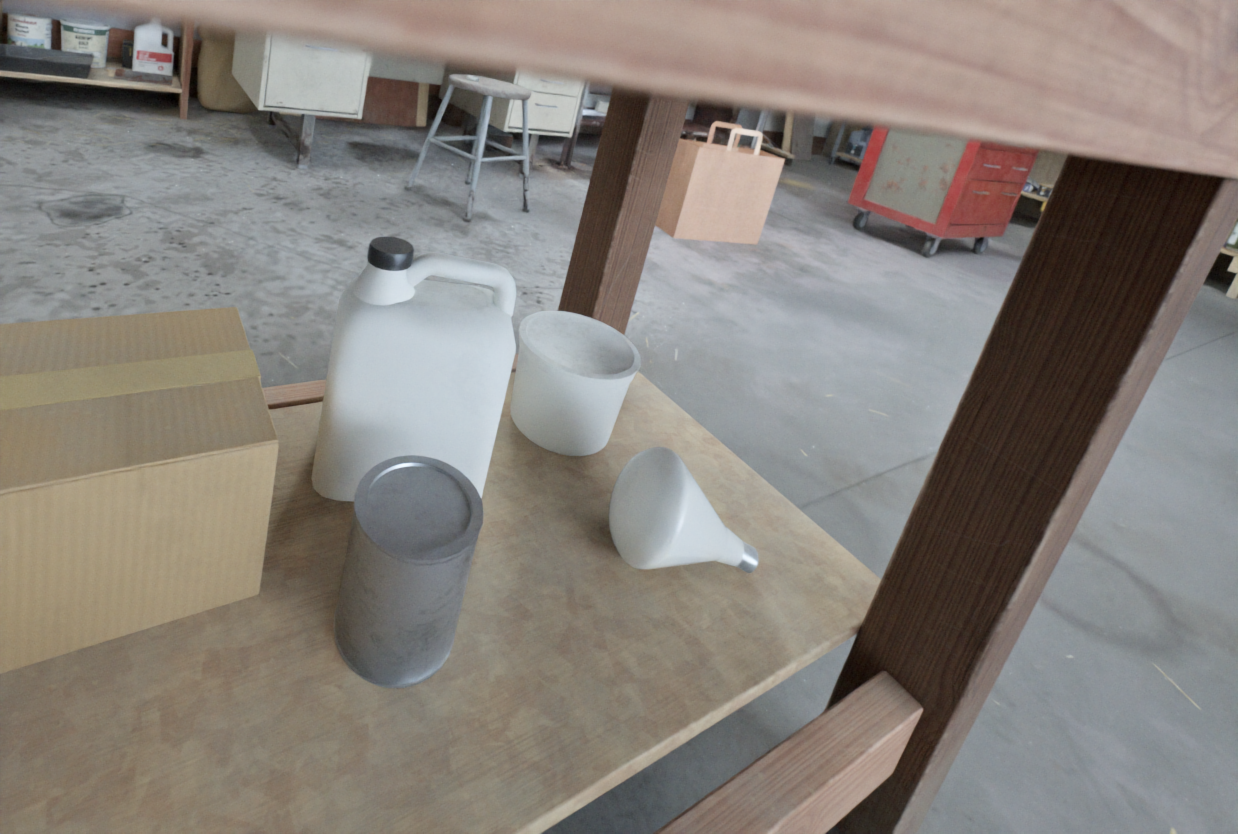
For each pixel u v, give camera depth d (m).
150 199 1.859
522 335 0.812
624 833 0.604
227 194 2.022
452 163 2.988
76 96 2.818
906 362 1.798
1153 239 0.465
